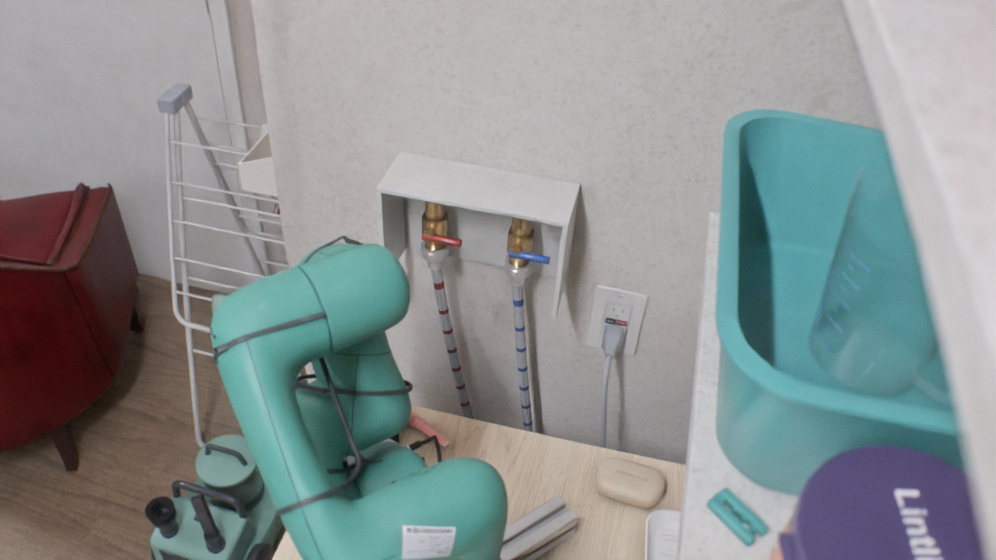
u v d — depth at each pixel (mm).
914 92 224
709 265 725
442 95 927
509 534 913
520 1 830
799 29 772
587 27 830
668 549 943
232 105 2059
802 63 794
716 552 500
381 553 585
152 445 2110
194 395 2018
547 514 937
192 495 1868
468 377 1235
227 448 1771
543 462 1043
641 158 916
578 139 921
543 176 966
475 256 1064
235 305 617
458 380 1157
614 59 846
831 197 711
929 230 188
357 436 752
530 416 1172
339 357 741
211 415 2205
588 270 1041
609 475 996
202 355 2377
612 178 943
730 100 842
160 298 2557
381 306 658
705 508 526
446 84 917
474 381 1237
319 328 632
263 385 595
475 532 624
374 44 905
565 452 1057
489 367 1208
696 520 519
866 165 687
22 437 1840
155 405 2217
